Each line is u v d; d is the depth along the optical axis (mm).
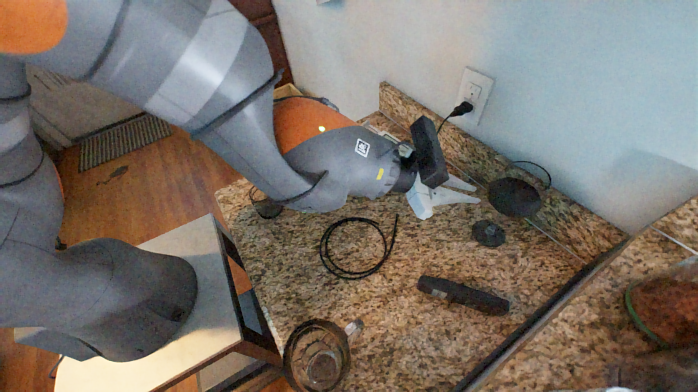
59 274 395
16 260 342
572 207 502
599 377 307
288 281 575
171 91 224
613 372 308
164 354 567
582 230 505
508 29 465
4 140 259
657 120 362
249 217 691
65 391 544
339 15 881
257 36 260
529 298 504
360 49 873
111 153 2168
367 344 486
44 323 413
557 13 398
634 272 372
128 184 1927
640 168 403
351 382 454
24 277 351
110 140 2282
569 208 506
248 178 318
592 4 362
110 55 189
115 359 554
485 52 521
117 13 176
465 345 469
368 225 639
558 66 429
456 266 556
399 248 594
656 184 396
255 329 997
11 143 268
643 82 356
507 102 532
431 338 481
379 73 848
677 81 331
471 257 564
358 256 593
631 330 331
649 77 349
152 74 210
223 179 1855
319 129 346
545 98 469
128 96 226
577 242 526
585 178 477
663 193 394
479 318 492
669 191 388
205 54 219
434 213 640
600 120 417
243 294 1084
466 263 558
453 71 605
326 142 344
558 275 524
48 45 170
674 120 349
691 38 306
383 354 474
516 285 521
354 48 900
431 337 482
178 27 202
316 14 1006
